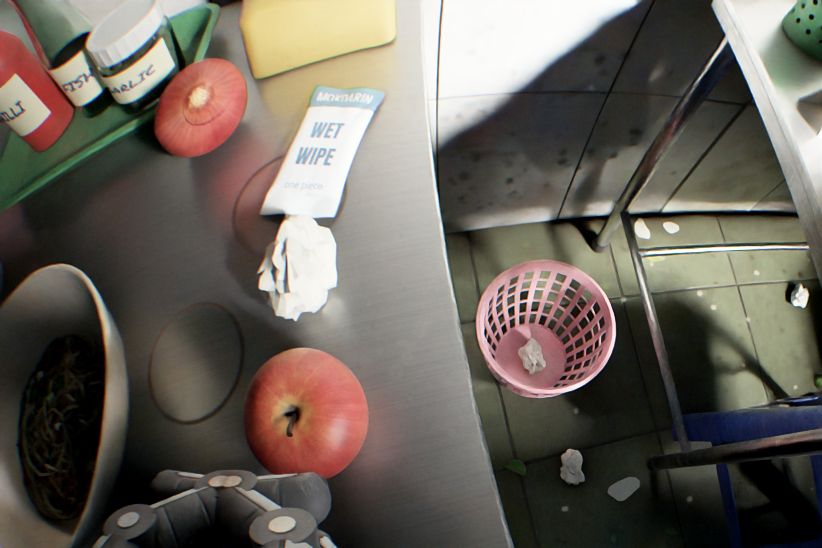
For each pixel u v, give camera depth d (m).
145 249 0.184
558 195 0.863
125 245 0.175
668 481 1.033
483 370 0.898
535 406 0.933
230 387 0.215
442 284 0.266
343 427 0.195
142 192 0.177
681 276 1.069
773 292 1.164
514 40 0.440
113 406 0.139
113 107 0.144
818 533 1.134
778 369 1.154
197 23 0.162
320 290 0.219
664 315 1.047
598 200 0.926
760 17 0.383
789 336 1.174
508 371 0.914
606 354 0.764
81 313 0.144
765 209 1.150
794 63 0.392
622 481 0.988
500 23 0.404
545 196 0.853
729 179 0.952
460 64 0.451
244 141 0.210
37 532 0.124
